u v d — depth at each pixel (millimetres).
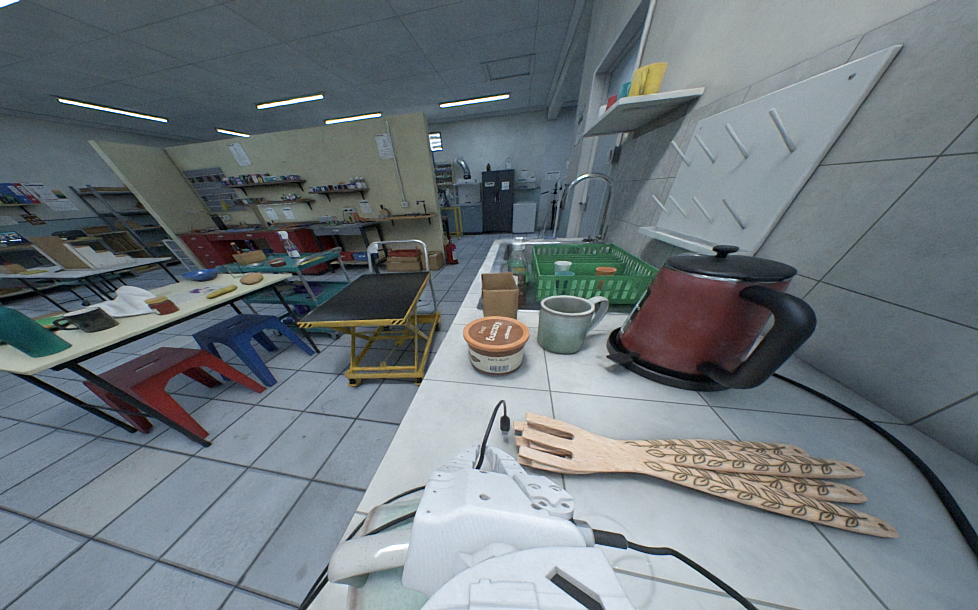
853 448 264
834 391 333
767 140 452
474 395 366
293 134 2934
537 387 373
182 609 650
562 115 4794
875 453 258
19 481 1000
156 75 2822
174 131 4805
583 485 247
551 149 5165
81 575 724
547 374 398
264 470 979
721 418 306
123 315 936
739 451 247
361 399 1297
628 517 221
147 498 910
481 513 93
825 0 389
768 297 245
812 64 397
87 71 2657
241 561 731
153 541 789
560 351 436
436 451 290
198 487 935
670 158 765
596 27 1690
